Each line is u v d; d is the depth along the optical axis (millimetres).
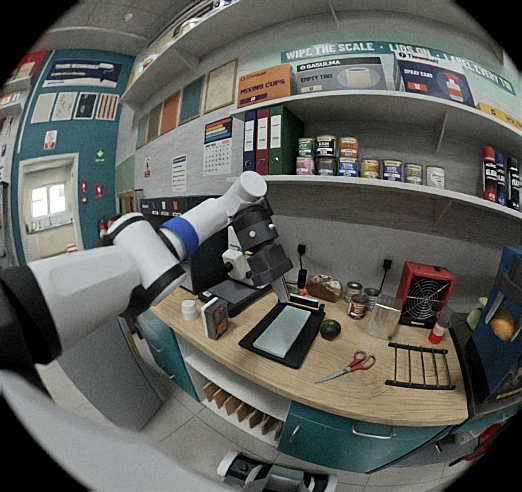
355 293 751
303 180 636
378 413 264
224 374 717
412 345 460
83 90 1274
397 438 250
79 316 101
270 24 682
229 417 808
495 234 403
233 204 408
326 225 857
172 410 844
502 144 249
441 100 303
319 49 630
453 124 386
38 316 56
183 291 844
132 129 1791
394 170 499
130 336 738
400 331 545
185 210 726
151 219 1046
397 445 246
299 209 923
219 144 1098
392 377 361
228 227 864
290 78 584
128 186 2027
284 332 559
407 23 285
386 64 498
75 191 1787
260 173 727
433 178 432
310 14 543
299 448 487
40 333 53
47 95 701
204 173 1212
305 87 557
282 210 973
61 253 3185
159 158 1500
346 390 357
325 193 839
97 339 537
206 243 840
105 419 535
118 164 2198
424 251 633
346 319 662
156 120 1453
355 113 615
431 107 363
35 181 2253
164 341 811
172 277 234
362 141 693
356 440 327
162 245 254
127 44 1294
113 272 165
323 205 856
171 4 806
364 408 291
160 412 797
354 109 580
